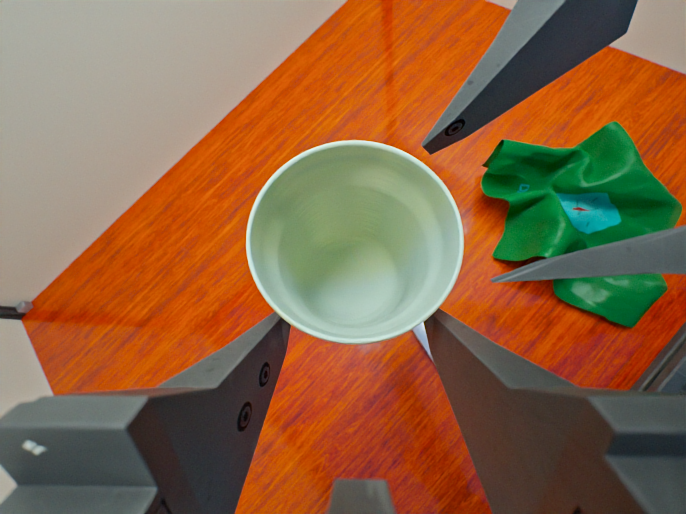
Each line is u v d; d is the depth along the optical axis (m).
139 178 0.617
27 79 0.411
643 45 0.485
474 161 0.506
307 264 0.177
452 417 0.401
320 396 0.445
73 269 0.624
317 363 0.460
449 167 0.512
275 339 0.106
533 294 0.425
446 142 0.116
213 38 0.545
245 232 0.561
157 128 0.578
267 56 0.643
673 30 0.448
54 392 0.545
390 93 0.587
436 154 0.525
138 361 0.527
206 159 0.638
